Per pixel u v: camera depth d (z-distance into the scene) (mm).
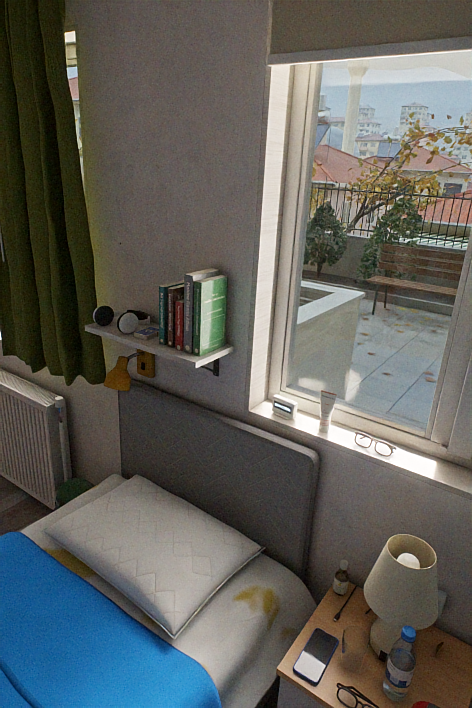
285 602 1547
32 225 1818
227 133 1414
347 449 1473
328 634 1390
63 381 2279
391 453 1420
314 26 1176
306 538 1607
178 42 1425
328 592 1540
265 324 1605
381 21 1090
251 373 1611
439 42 1030
